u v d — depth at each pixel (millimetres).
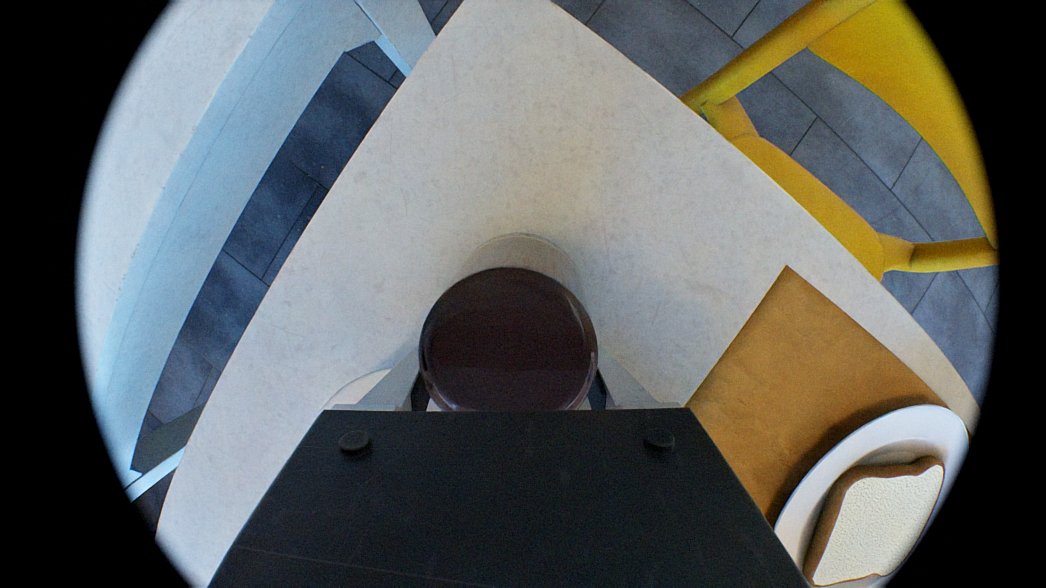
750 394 253
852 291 245
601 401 124
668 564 54
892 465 250
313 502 62
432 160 231
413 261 239
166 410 1038
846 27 318
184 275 309
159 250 265
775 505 265
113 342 256
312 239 236
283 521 57
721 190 235
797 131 954
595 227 237
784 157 525
